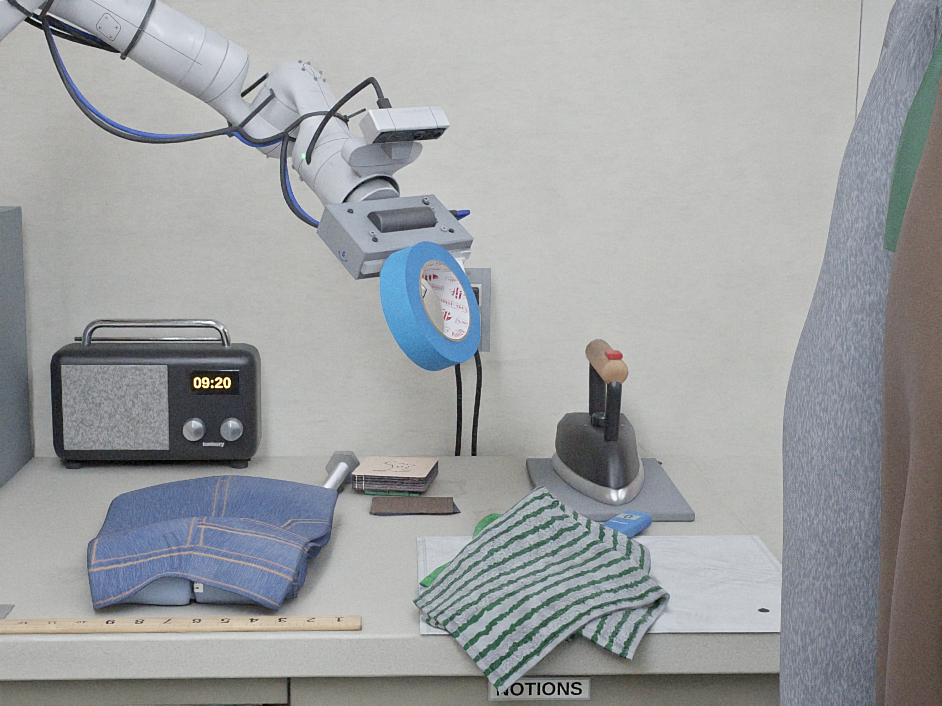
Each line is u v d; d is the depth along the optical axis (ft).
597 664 4.496
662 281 6.713
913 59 3.100
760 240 6.704
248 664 4.446
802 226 6.703
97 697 4.576
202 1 6.429
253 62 6.479
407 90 6.528
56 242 6.562
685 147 6.623
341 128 5.227
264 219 6.588
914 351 2.573
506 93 6.550
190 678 4.581
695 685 4.642
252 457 6.655
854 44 6.586
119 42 5.143
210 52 5.162
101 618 4.522
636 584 4.603
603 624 4.420
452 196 6.610
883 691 2.866
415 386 6.737
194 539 4.720
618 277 6.701
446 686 4.606
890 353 2.715
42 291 6.593
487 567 4.601
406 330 4.610
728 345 6.773
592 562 4.639
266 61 6.481
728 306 6.745
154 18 5.106
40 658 4.413
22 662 4.412
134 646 4.421
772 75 6.591
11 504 5.850
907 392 2.646
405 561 5.163
